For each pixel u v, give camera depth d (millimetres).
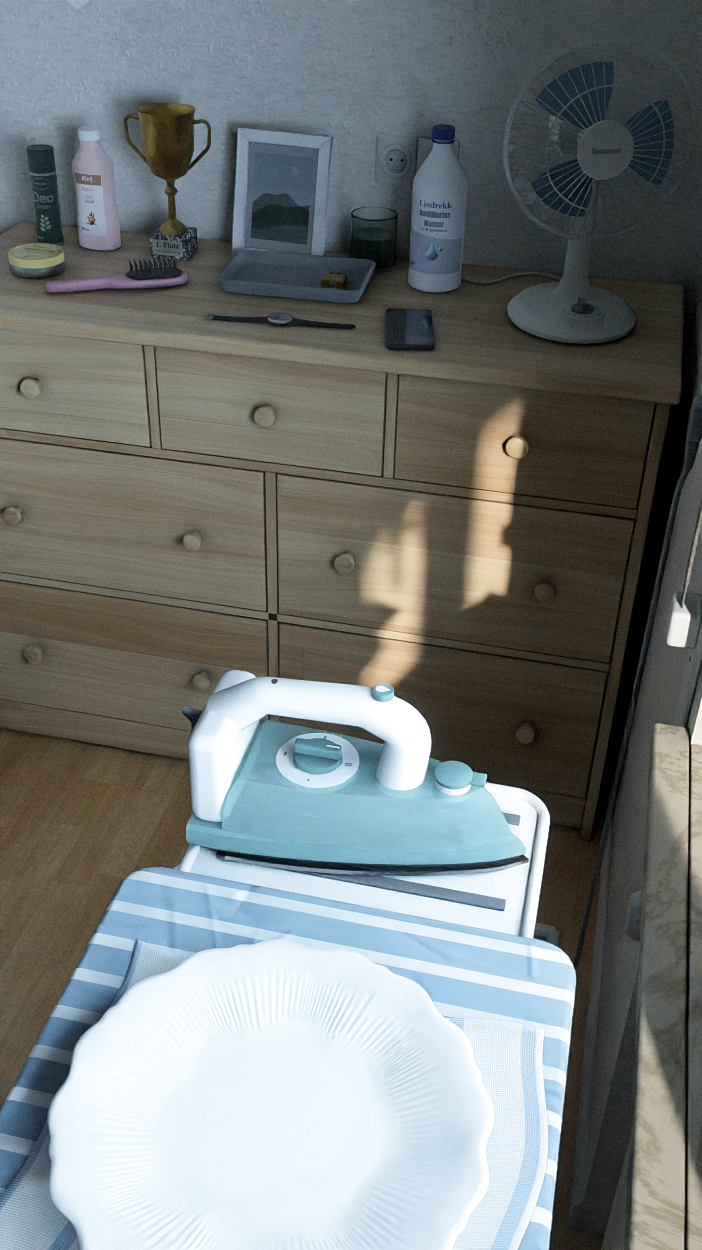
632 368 1782
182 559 2113
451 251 1990
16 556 2195
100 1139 759
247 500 2016
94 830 2255
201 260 2141
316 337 1857
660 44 1915
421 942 922
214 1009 847
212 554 2093
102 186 2110
